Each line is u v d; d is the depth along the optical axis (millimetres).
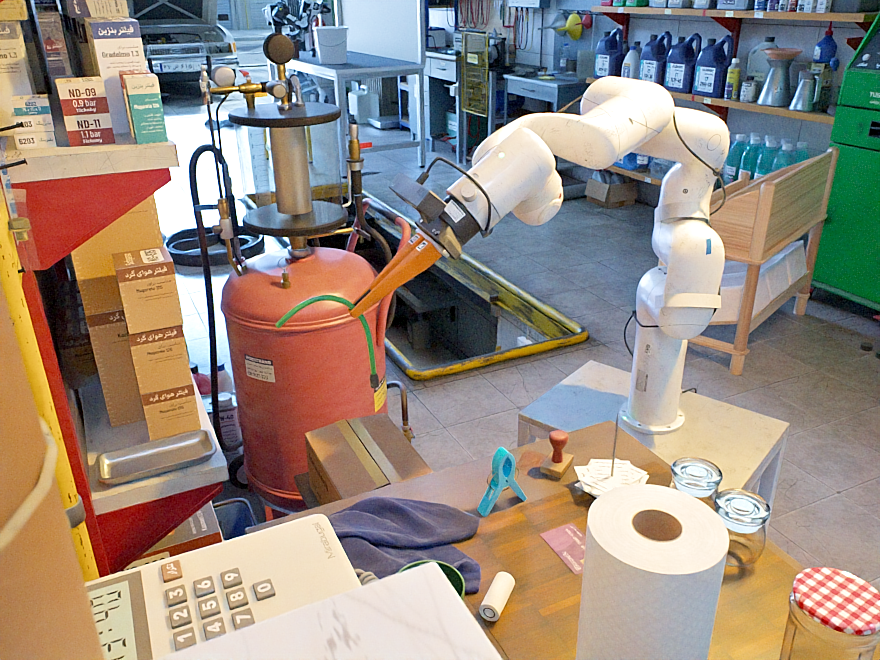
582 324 3344
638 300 1401
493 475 1039
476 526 1016
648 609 650
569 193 5185
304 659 239
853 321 3333
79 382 1468
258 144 1823
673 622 653
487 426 2587
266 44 1632
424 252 944
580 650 743
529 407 1541
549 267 4012
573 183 5659
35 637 138
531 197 982
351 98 8153
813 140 3853
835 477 2302
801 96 3596
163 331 1203
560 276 3888
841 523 2110
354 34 6909
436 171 6080
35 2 2255
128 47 1057
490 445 2481
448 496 1099
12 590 131
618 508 708
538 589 928
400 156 6619
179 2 9931
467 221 946
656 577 634
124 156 991
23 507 132
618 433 1246
